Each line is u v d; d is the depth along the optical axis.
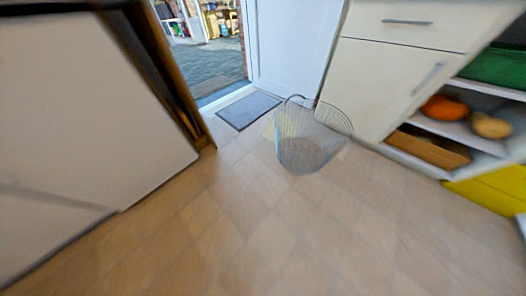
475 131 0.563
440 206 0.664
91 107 0.397
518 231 0.561
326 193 0.752
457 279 0.471
